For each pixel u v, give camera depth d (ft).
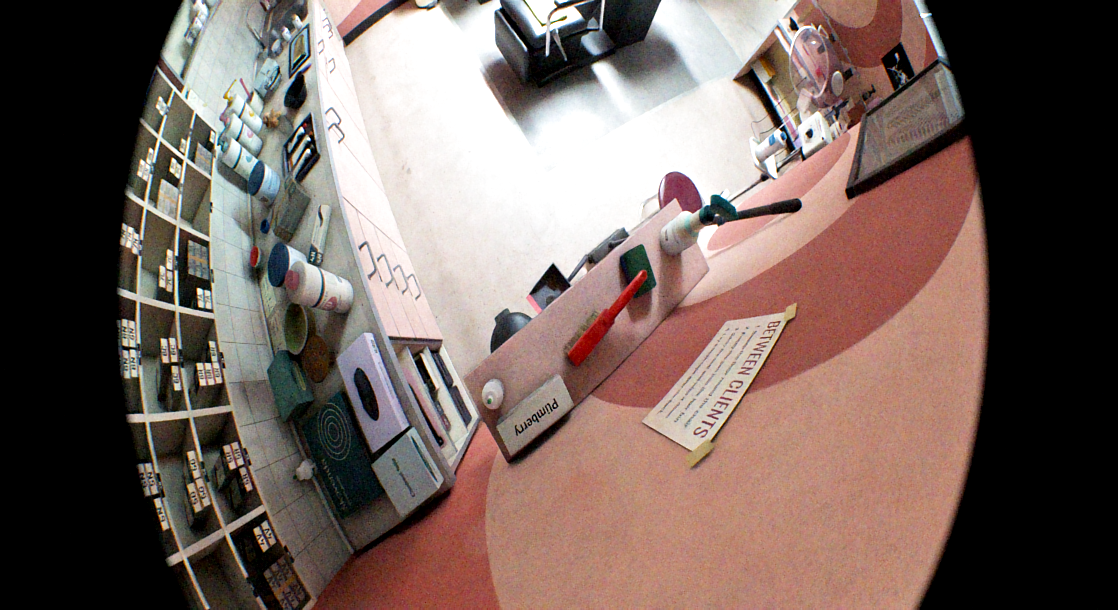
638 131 6.159
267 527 0.846
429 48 5.700
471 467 2.677
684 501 0.690
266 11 2.221
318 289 1.680
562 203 5.714
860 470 0.264
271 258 1.773
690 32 6.987
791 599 0.232
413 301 3.966
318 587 1.245
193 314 0.674
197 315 0.722
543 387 2.034
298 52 2.294
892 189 0.549
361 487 1.997
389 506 2.103
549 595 0.694
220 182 1.412
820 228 1.122
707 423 0.885
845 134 1.648
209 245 0.951
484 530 1.337
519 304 5.407
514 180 5.629
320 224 2.161
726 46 7.250
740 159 6.622
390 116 5.403
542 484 1.431
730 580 0.382
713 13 7.447
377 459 1.963
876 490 0.194
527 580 0.812
